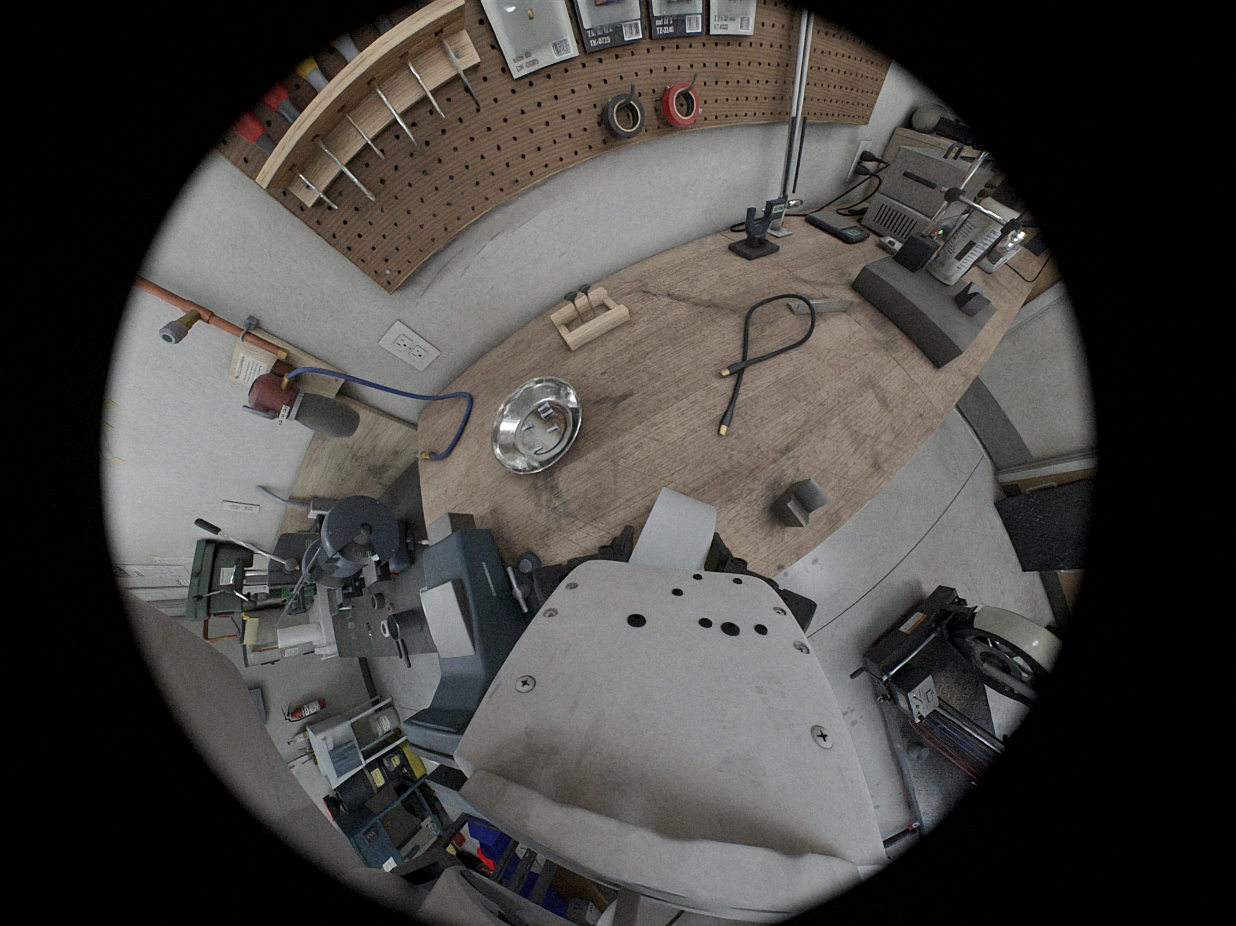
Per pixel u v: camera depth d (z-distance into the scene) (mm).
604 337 346
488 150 130
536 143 140
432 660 1241
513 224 245
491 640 178
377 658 1449
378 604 475
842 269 239
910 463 667
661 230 332
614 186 235
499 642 185
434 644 403
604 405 311
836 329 226
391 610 464
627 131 134
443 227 192
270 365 165
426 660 1257
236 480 221
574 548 270
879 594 593
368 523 356
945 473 549
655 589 77
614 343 336
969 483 456
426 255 212
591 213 270
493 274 306
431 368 403
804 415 222
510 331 429
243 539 323
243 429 186
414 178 121
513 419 327
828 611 682
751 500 222
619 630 55
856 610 623
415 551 494
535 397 325
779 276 279
